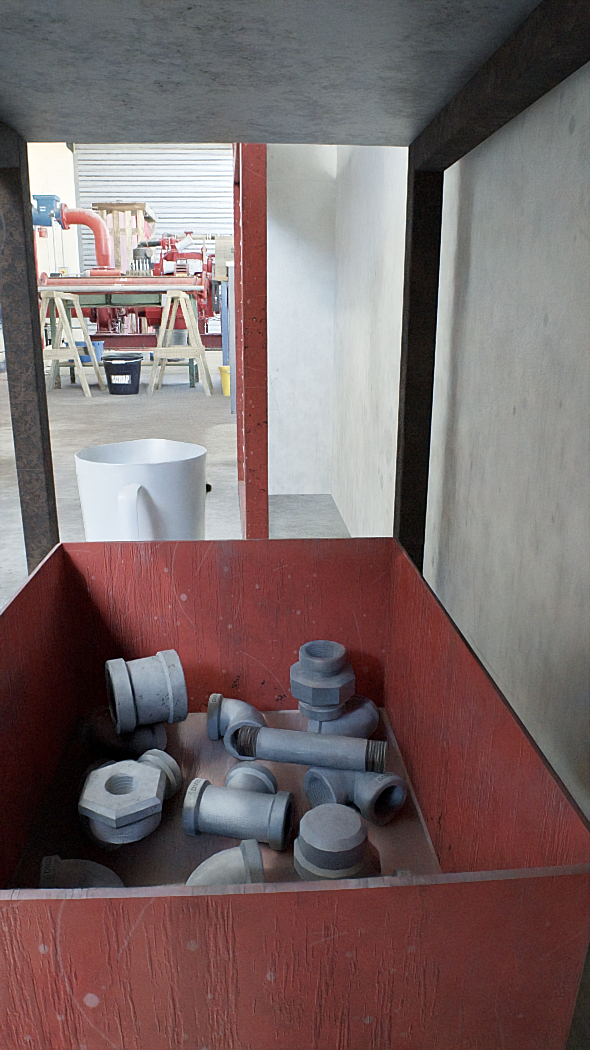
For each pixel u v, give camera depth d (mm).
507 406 646
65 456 2685
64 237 10330
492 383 685
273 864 423
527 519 603
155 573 550
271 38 476
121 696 472
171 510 708
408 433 825
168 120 677
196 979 219
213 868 376
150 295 5417
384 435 1249
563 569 533
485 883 212
